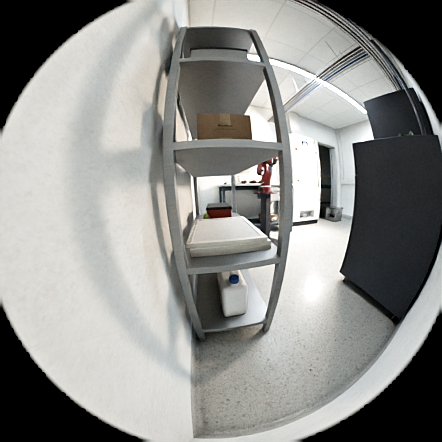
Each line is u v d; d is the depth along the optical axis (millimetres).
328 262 1177
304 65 784
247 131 464
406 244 262
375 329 248
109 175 160
